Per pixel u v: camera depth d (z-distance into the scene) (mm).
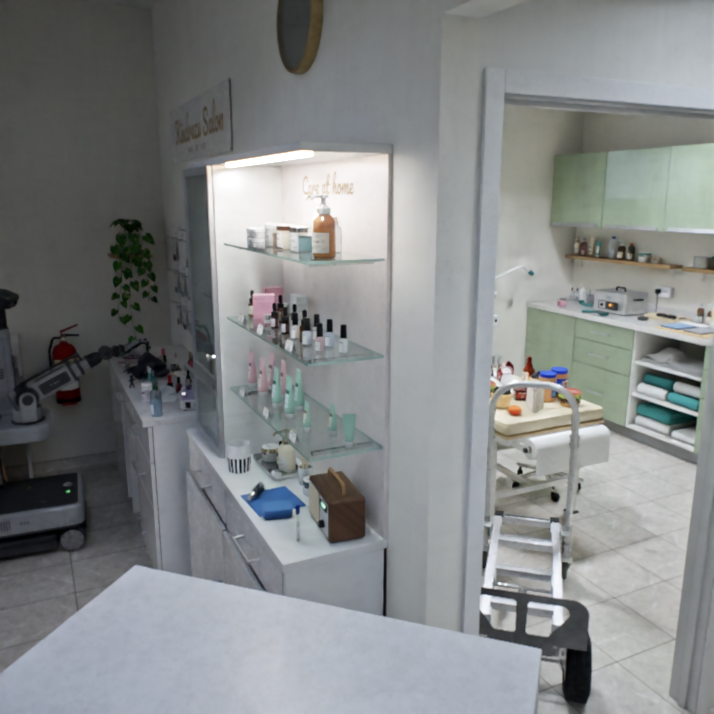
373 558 1934
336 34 1925
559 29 1589
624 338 5101
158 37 4154
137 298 4596
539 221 5943
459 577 1805
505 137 5613
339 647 1363
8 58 3997
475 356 1663
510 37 1536
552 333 5804
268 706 1205
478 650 1354
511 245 5865
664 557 3499
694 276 5097
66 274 4373
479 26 1497
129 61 4279
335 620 1450
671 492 4269
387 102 1701
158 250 4591
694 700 2425
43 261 4299
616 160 5255
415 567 1806
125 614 1469
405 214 1674
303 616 1463
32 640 2838
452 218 1567
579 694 2404
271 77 2435
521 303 6043
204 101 3281
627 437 5245
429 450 1680
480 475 1748
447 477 1717
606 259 5671
